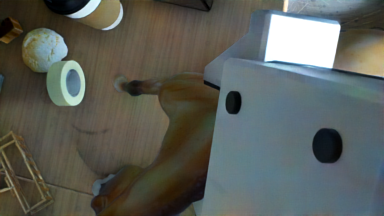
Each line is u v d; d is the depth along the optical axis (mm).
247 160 98
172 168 157
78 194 515
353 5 1322
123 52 524
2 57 572
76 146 524
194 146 165
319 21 129
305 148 77
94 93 527
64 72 487
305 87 79
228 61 113
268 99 91
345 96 68
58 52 535
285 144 84
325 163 72
